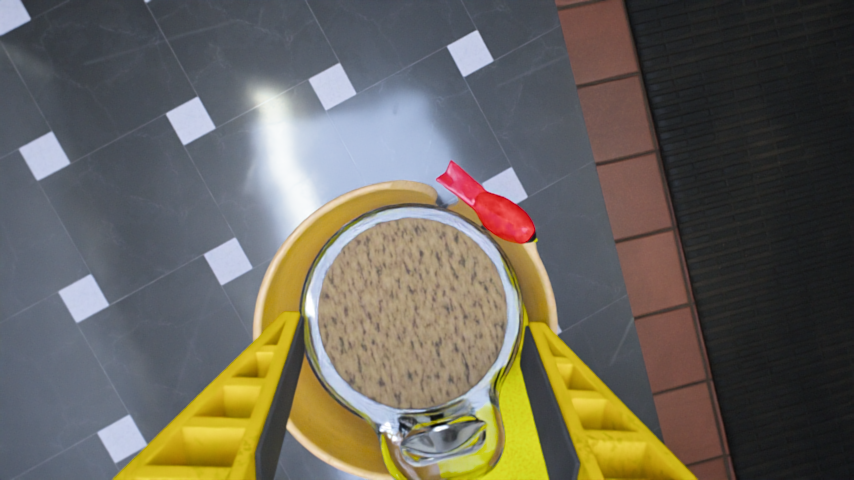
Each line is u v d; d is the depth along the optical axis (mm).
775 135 1256
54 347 452
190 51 456
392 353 162
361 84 465
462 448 158
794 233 1261
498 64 472
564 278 478
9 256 449
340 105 465
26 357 451
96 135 452
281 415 136
